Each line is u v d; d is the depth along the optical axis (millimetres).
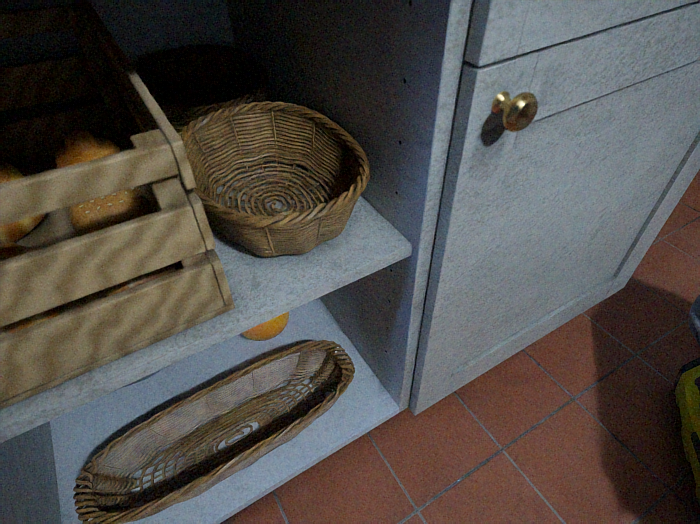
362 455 840
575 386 937
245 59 725
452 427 877
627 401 913
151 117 361
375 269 510
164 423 713
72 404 393
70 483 702
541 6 356
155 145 316
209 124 578
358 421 765
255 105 600
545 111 444
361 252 510
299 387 812
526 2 345
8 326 389
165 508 660
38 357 367
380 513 771
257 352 867
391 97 446
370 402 789
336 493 794
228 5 758
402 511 773
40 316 408
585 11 387
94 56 575
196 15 748
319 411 703
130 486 686
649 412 896
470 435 865
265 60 706
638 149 625
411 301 580
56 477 709
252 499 684
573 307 890
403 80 418
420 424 882
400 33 397
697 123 675
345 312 841
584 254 765
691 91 601
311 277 483
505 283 666
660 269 1174
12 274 315
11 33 539
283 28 604
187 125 613
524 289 720
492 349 802
